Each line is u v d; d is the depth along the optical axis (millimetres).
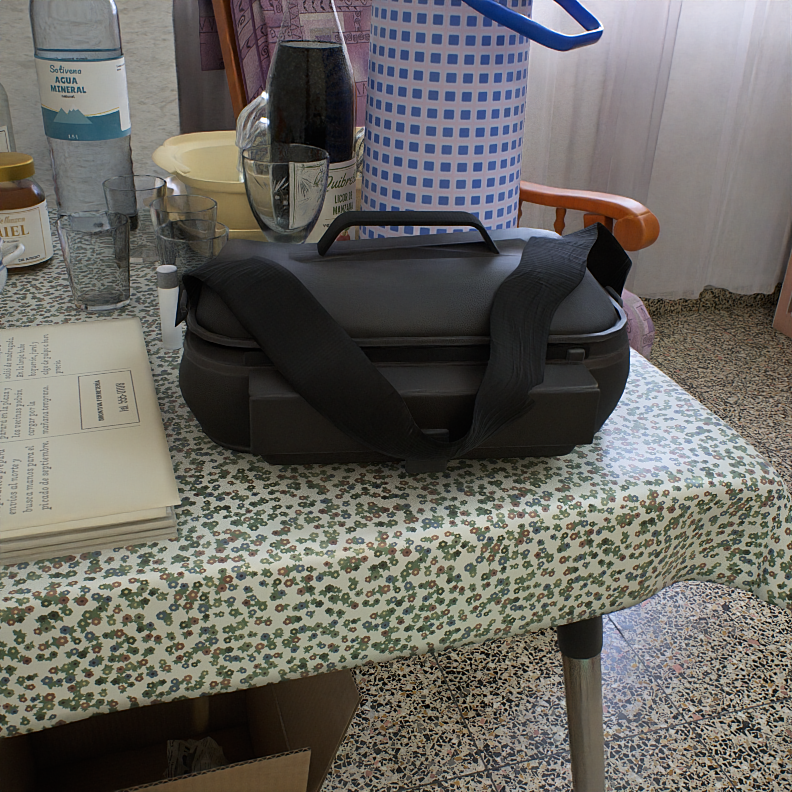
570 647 723
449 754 1295
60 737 1223
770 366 2521
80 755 1250
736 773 1286
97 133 929
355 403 520
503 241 624
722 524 605
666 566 604
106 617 478
